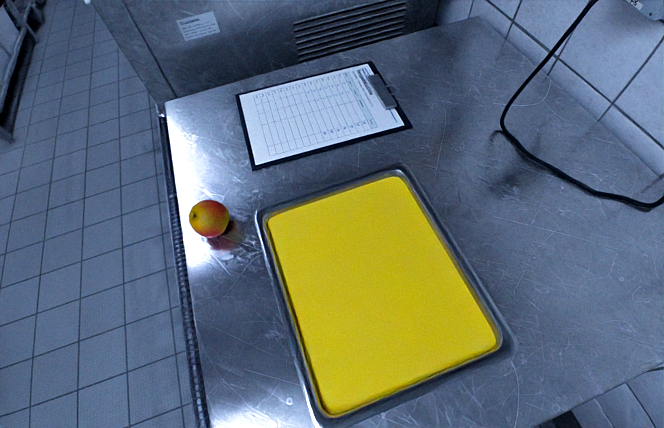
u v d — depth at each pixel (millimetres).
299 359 392
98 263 1522
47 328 1379
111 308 1407
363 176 523
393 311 428
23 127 2049
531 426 377
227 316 464
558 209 517
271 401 407
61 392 1248
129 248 1552
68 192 1751
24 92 2239
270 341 443
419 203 500
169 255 1520
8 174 1850
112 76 2252
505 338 390
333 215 507
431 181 559
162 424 1175
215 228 494
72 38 2552
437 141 603
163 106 819
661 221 496
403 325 418
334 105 662
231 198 567
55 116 2079
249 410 403
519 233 500
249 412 402
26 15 2471
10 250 1589
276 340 444
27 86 2272
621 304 439
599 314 434
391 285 446
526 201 528
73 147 1923
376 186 529
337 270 461
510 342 387
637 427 759
